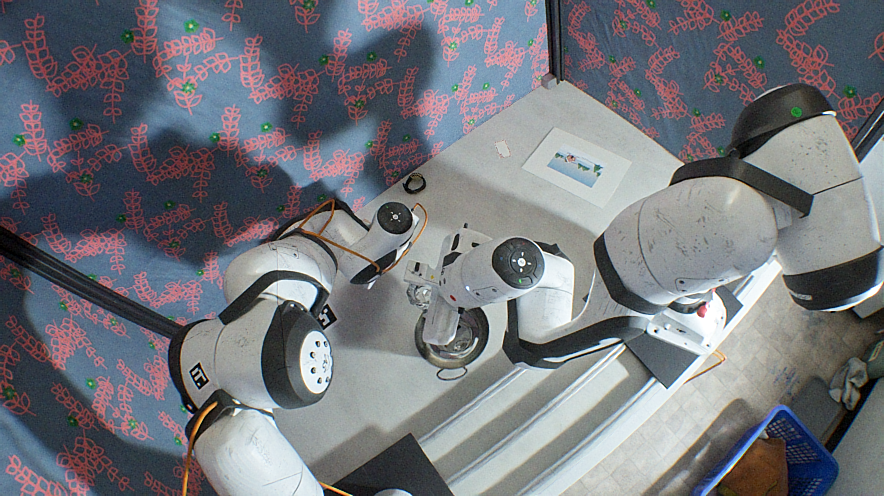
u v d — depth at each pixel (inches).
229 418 15.12
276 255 19.32
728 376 56.69
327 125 38.43
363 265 30.32
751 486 41.98
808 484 39.94
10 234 23.53
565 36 45.89
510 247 20.56
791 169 10.67
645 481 53.01
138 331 36.93
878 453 32.70
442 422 35.02
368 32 33.77
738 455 42.75
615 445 31.37
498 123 50.97
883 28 15.38
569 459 31.04
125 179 28.78
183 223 35.47
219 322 17.06
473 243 26.30
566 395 33.71
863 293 9.31
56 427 20.14
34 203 24.10
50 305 26.19
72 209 26.86
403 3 33.50
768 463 41.97
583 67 47.16
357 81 36.88
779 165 10.98
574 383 33.99
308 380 15.77
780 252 11.99
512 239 20.83
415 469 33.25
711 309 30.34
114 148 26.51
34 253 25.87
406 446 34.41
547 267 21.33
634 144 44.98
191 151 31.35
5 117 19.01
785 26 21.83
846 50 18.57
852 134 21.60
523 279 20.22
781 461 41.94
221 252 40.81
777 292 60.21
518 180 46.19
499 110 51.62
